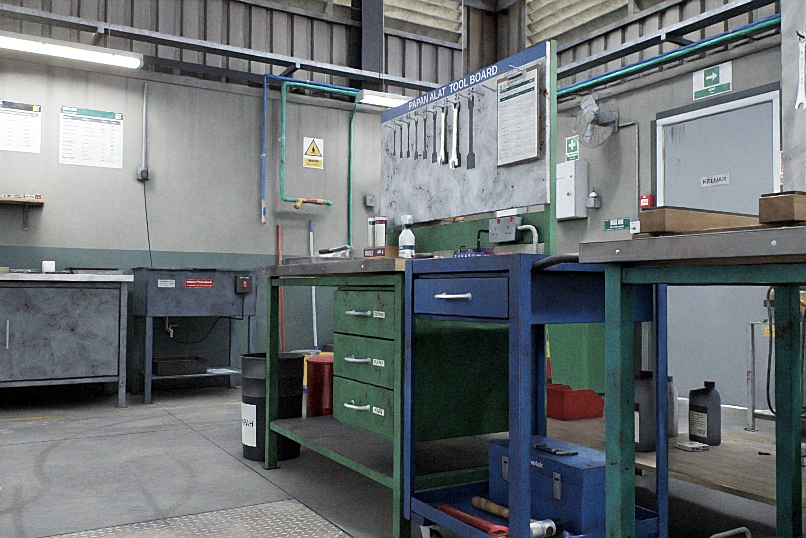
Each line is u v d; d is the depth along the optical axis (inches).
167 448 132.98
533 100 94.19
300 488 106.84
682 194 199.76
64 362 171.91
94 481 109.91
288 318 229.38
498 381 91.05
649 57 222.20
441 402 86.52
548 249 93.69
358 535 86.55
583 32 249.35
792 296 64.54
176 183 212.24
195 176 215.17
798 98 64.85
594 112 214.15
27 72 192.67
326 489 106.41
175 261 211.57
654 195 207.20
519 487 62.20
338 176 239.67
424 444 101.14
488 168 104.11
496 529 69.13
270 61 226.29
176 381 210.92
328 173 237.80
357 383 91.32
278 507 97.48
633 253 50.23
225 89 220.31
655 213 52.41
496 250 270.75
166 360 199.56
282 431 113.48
